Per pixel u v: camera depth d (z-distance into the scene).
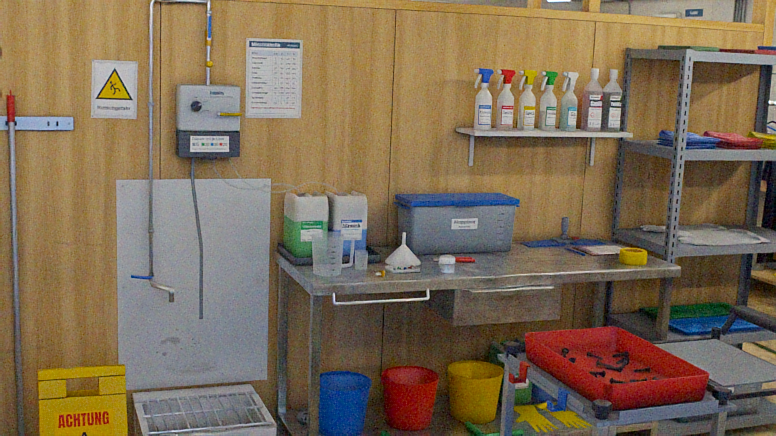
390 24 3.981
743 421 4.448
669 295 4.015
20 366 3.677
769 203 4.852
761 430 4.576
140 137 3.718
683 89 3.994
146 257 3.809
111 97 3.651
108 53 3.620
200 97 3.671
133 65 3.658
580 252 4.131
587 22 4.292
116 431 3.347
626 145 4.403
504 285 3.697
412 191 4.151
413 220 3.948
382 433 3.827
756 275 7.058
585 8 4.330
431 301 3.864
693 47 4.067
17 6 3.480
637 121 4.476
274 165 3.922
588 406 2.235
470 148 4.200
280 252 3.932
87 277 3.746
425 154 4.140
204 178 3.833
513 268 3.814
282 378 4.025
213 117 3.702
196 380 3.972
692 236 4.340
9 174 3.542
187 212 3.833
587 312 4.574
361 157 4.043
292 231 3.799
